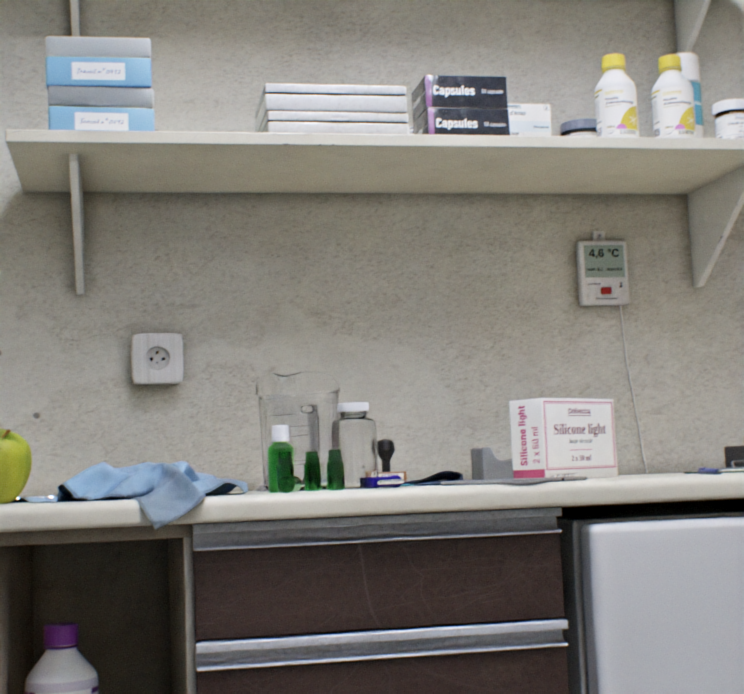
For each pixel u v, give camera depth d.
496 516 1.547
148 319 2.063
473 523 1.564
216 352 2.078
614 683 1.521
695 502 2.103
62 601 1.979
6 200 2.041
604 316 2.213
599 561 1.536
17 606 1.690
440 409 2.139
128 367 2.048
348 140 1.835
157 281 2.072
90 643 1.980
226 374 2.077
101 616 1.988
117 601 1.995
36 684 1.513
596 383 2.196
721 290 2.261
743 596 1.565
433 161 1.950
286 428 1.598
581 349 2.198
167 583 2.012
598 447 1.844
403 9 2.205
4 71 2.063
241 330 2.089
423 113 1.925
